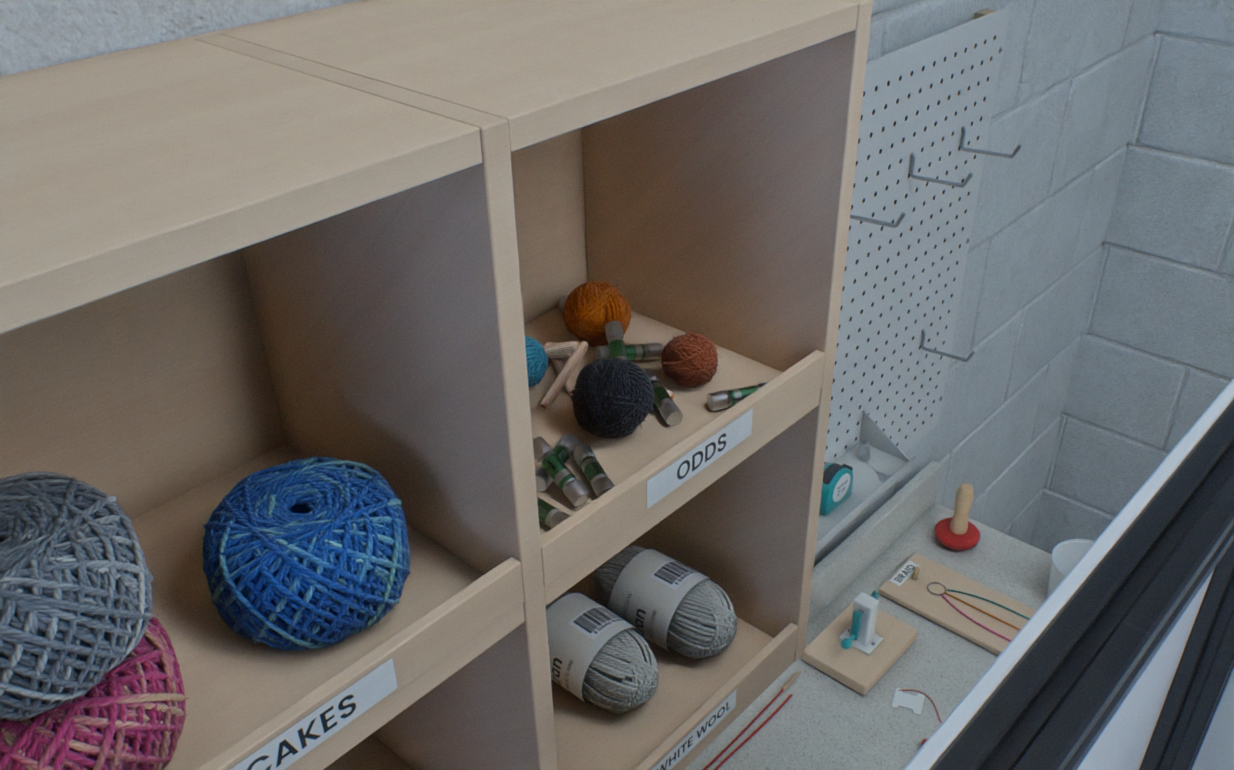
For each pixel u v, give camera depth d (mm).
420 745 814
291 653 577
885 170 1224
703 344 782
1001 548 1663
